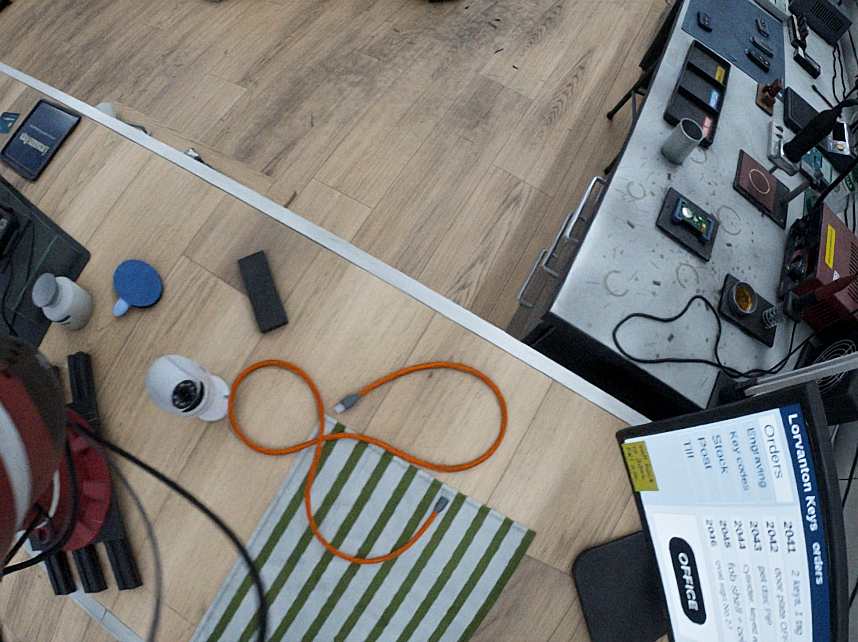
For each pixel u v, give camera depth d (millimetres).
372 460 625
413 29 1842
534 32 1890
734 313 657
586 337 649
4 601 1141
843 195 631
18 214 575
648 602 581
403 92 1743
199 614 552
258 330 657
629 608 578
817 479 259
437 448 635
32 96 747
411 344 666
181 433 614
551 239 1626
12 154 701
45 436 235
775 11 915
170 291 662
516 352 673
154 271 657
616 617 574
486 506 620
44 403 247
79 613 1189
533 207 1652
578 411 658
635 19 1998
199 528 585
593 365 787
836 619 226
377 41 1810
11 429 185
